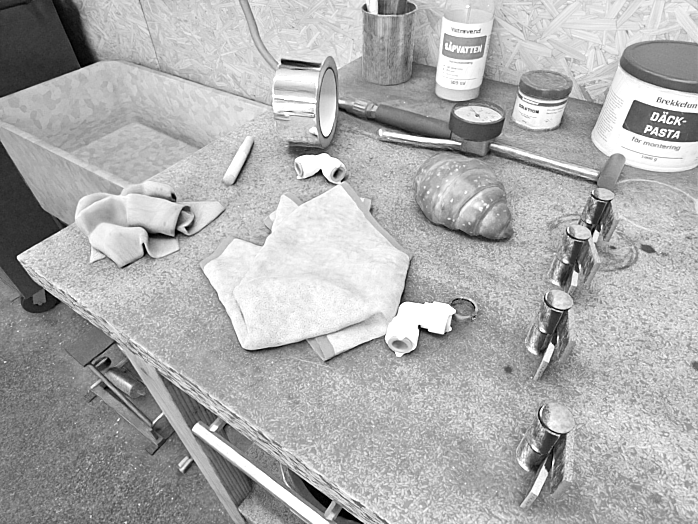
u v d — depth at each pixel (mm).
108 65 1177
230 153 565
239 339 355
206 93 1042
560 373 334
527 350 348
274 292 349
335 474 285
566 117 618
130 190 462
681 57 499
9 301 1570
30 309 1493
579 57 631
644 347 349
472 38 589
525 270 410
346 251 408
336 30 824
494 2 651
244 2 664
